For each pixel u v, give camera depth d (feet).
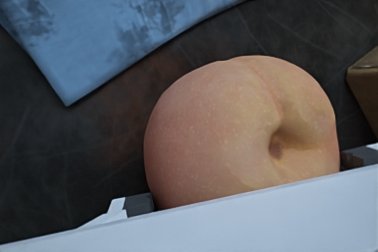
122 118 0.576
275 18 0.621
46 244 0.264
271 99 0.396
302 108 0.396
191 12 0.570
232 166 0.357
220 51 0.603
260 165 0.364
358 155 0.423
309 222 0.218
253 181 0.357
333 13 0.648
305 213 0.231
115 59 0.546
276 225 0.223
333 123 0.422
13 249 0.267
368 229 0.197
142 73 0.575
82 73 0.537
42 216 0.563
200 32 0.591
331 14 0.647
